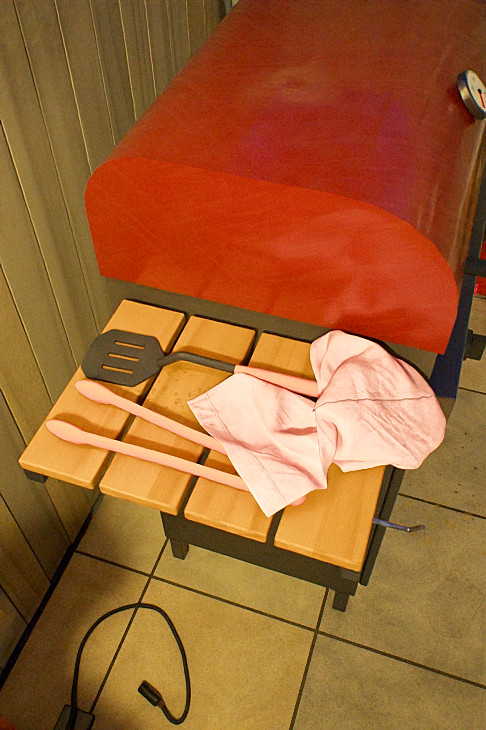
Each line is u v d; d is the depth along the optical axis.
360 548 0.660
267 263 0.782
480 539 1.614
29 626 1.502
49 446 0.742
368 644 1.456
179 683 1.408
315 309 0.811
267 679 1.412
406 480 1.722
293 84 0.833
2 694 1.396
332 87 0.827
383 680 1.409
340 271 0.755
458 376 0.887
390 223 0.686
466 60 0.932
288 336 0.875
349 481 0.709
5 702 1.386
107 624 1.489
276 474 0.687
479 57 0.963
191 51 1.555
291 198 0.704
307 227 0.725
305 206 0.705
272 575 1.560
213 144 0.745
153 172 0.738
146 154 0.733
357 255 0.730
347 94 0.816
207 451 1.178
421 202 0.710
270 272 0.791
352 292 0.772
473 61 0.943
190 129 0.766
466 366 1.971
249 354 0.928
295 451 0.723
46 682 1.411
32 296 1.155
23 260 1.103
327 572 1.380
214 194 0.733
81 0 1.084
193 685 1.405
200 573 1.564
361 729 1.349
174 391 0.791
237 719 1.362
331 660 1.436
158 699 1.370
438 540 1.613
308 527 0.675
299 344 0.838
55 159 1.123
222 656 1.443
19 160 1.027
